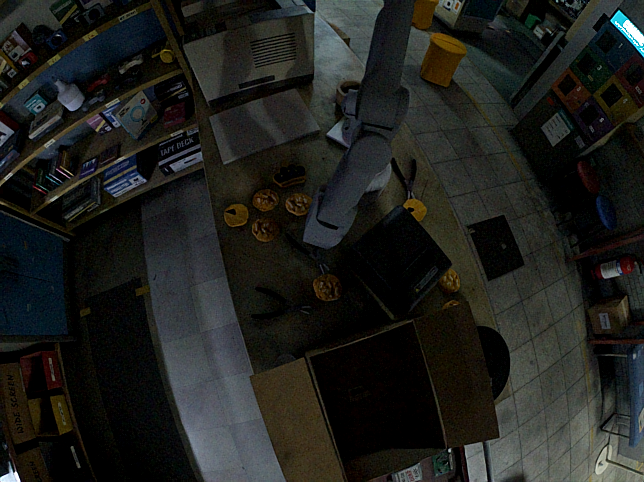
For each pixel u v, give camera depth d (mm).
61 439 1140
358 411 519
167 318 1502
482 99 1786
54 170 1100
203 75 573
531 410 1273
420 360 432
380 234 475
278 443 355
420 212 590
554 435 1207
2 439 651
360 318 562
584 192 1281
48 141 826
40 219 1272
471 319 377
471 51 1958
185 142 1499
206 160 657
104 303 1534
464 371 378
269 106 674
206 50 499
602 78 669
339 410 521
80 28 528
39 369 1289
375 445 495
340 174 395
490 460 522
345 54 736
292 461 354
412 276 475
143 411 1385
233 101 700
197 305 1511
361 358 541
